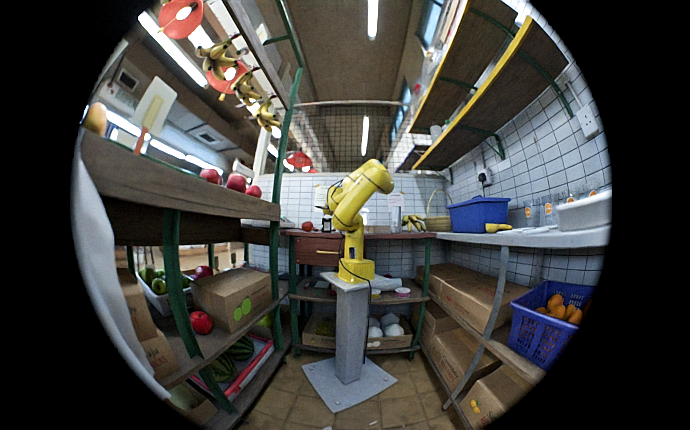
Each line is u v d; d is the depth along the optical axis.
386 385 0.445
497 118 0.443
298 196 1.273
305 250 0.784
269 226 0.805
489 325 0.262
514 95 0.285
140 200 0.139
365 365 0.635
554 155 0.221
